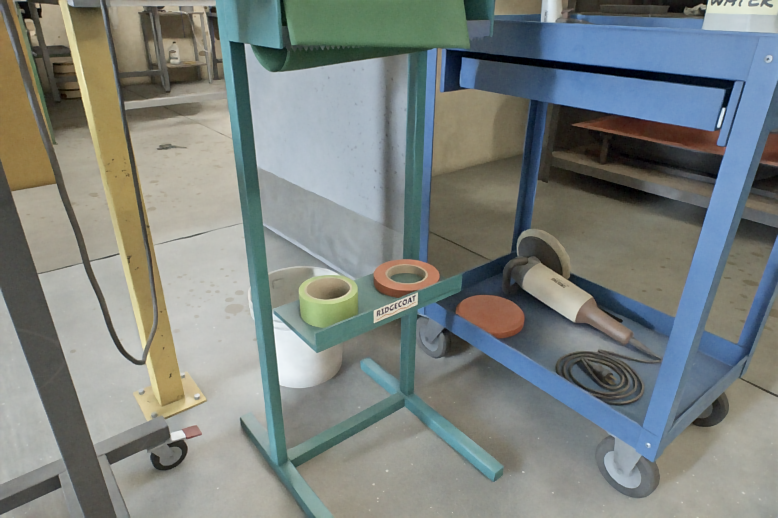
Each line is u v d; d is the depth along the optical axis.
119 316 1.673
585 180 2.948
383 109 1.481
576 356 1.231
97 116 0.987
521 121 3.304
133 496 1.075
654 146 2.505
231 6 0.700
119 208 1.070
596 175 2.661
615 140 2.646
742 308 1.744
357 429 1.228
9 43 2.503
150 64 5.861
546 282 1.385
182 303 1.746
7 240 0.596
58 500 1.065
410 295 0.943
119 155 1.034
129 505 1.056
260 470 1.136
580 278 1.474
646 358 1.235
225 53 0.754
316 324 0.896
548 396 1.353
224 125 4.114
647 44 0.778
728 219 0.753
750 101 0.694
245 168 0.820
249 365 1.457
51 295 1.786
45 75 5.350
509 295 1.491
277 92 1.897
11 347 1.523
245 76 0.769
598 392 1.120
